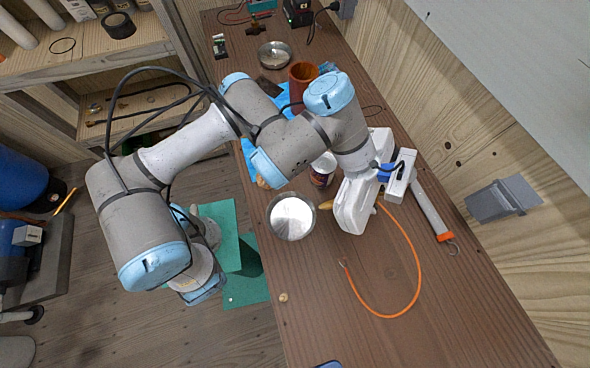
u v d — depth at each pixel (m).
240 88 0.326
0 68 0.915
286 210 0.709
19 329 1.377
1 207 1.421
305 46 1.053
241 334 1.342
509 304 0.600
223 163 1.835
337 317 0.596
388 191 0.339
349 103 0.277
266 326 1.356
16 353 1.231
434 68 0.644
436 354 0.558
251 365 1.279
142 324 1.374
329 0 1.105
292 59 1.018
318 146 0.291
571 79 0.365
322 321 0.592
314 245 0.674
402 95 0.804
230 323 1.367
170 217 0.301
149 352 1.314
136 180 0.300
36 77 0.946
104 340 1.344
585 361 0.493
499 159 0.543
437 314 0.594
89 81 1.368
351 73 0.973
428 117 0.718
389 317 0.588
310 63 0.750
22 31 0.914
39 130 1.537
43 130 1.546
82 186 1.774
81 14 1.016
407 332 0.578
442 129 0.679
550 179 0.457
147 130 1.363
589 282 0.445
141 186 0.299
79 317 1.397
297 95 0.769
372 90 0.929
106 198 0.279
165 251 0.259
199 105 1.363
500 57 0.452
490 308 0.597
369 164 0.347
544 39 0.382
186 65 1.099
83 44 0.968
